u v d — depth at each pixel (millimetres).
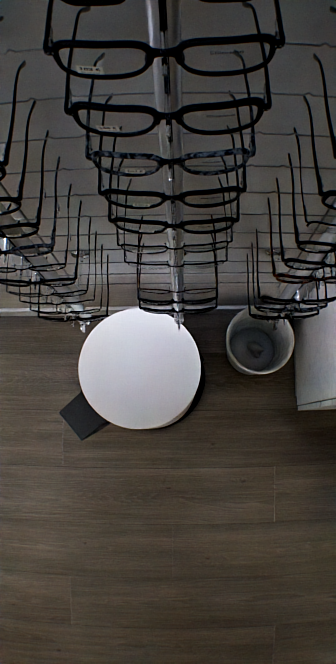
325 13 453
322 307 1023
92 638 2050
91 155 446
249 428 2185
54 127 685
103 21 479
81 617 2070
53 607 2082
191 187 883
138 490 2160
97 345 1565
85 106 362
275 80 577
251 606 2049
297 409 2189
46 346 2280
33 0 440
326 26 473
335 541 2082
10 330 2300
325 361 1675
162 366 1543
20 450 2208
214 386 2221
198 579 2082
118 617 2065
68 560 2118
